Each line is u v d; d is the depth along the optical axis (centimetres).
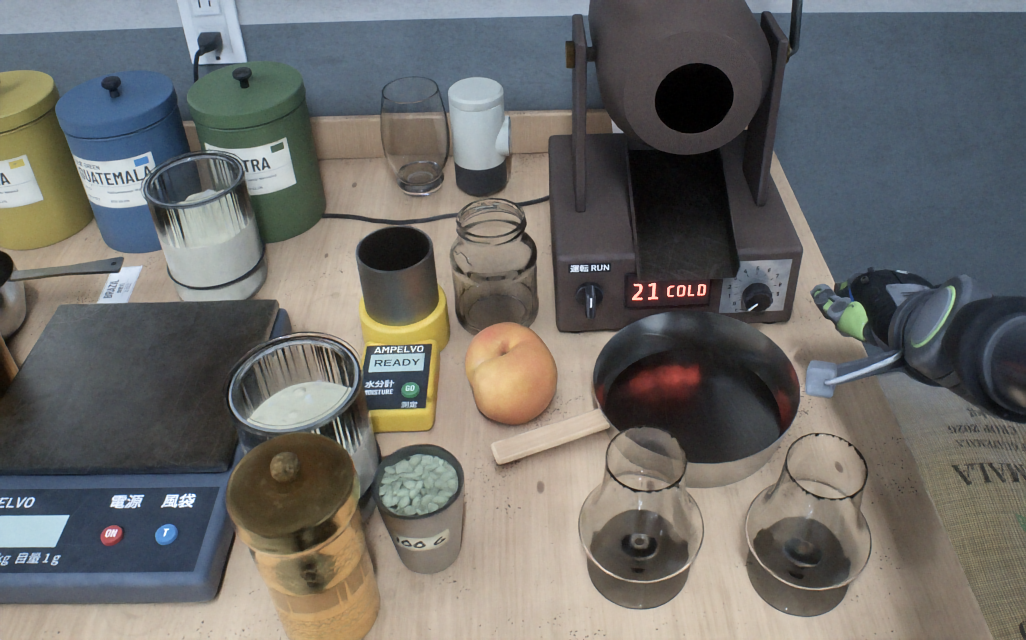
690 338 84.8
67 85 107.2
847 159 122.0
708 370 82.8
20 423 68.8
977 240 132.3
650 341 84.1
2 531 61.9
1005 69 115.6
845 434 76.7
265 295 91.6
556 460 74.3
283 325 82.6
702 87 84.9
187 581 59.7
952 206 128.1
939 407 124.5
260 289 92.4
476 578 64.8
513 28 107.6
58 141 95.3
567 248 82.2
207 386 72.9
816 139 119.8
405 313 80.2
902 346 56.9
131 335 77.9
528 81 111.8
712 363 83.6
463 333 87.3
